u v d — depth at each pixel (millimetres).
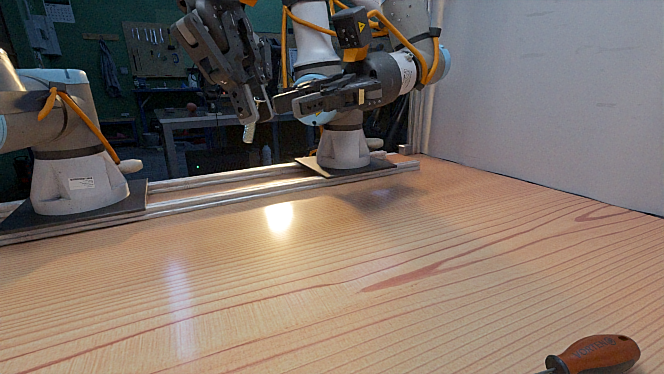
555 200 572
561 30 579
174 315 303
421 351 259
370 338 273
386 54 431
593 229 462
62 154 464
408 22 469
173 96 5336
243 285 346
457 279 351
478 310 304
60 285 350
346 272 367
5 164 2672
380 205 559
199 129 5315
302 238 447
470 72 755
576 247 414
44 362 254
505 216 509
